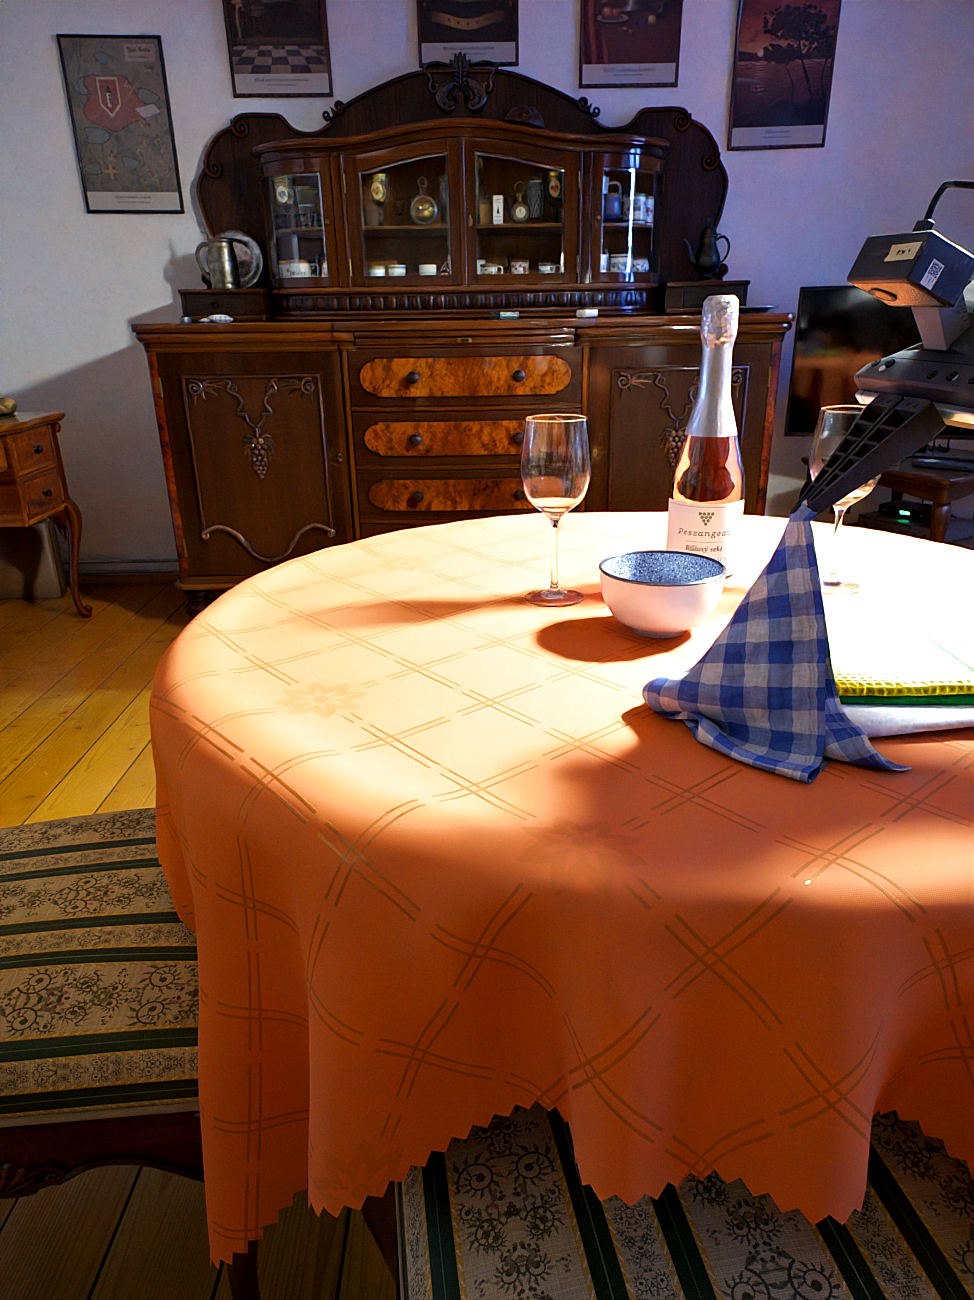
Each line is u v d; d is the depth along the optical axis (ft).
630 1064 1.716
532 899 1.707
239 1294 3.059
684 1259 2.007
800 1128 1.709
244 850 2.091
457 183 9.602
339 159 9.510
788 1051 1.699
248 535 10.125
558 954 1.734
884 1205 2.132
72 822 3.798
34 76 10.317
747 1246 2.031
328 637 3.017
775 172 10.754
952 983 1.768
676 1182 1.812
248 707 2.422
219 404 9.605
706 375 3.192
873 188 10.834
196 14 10.118
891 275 1.961
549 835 1.813
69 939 3.053
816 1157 1.709
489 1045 1.942
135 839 3.646
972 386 1.955
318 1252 3.595
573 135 9.385
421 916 1.787
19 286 11.091
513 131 9.400
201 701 2.458
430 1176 2.264
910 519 10.923
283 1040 2.321
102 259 10.994
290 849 1.941
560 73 10.358
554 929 1.711
